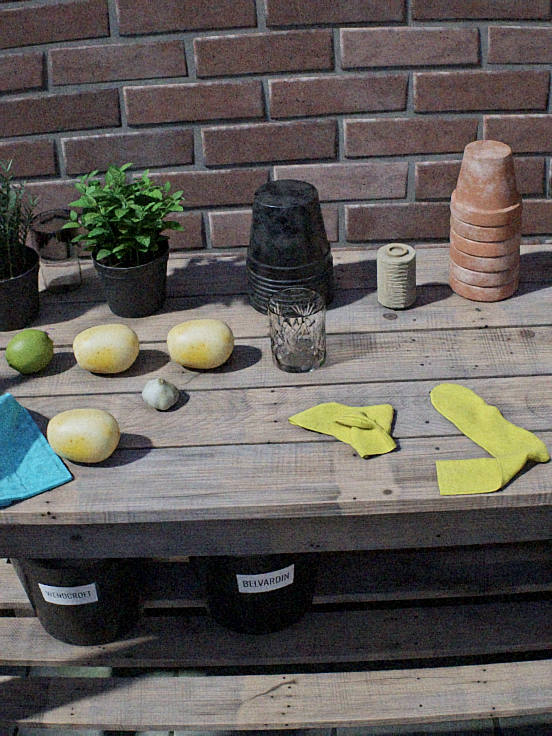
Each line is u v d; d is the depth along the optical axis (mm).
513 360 1574
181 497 1378
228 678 1767
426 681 1733
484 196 1616
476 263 1670
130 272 1666
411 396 1520
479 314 1678
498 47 1671
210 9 1646
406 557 1972
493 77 1698
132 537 1444
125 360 1576
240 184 1809
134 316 1724
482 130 1751
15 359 1586
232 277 1812
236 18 1654
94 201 1611
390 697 1712
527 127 1742
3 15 1649
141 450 1460
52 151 1778
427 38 1665
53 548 1459
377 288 1765
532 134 1748
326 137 1761
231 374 1590
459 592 1900
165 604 1925
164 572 1978
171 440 1472
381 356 1602
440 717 1679
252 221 1668
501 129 1745
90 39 1675
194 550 1455
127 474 1421
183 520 1374
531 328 1639
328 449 1438
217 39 1673
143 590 1868
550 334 1623
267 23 1657
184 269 1843
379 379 1558
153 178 1804
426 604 2303
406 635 1819
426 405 1501
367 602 2320
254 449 1447
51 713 1719
